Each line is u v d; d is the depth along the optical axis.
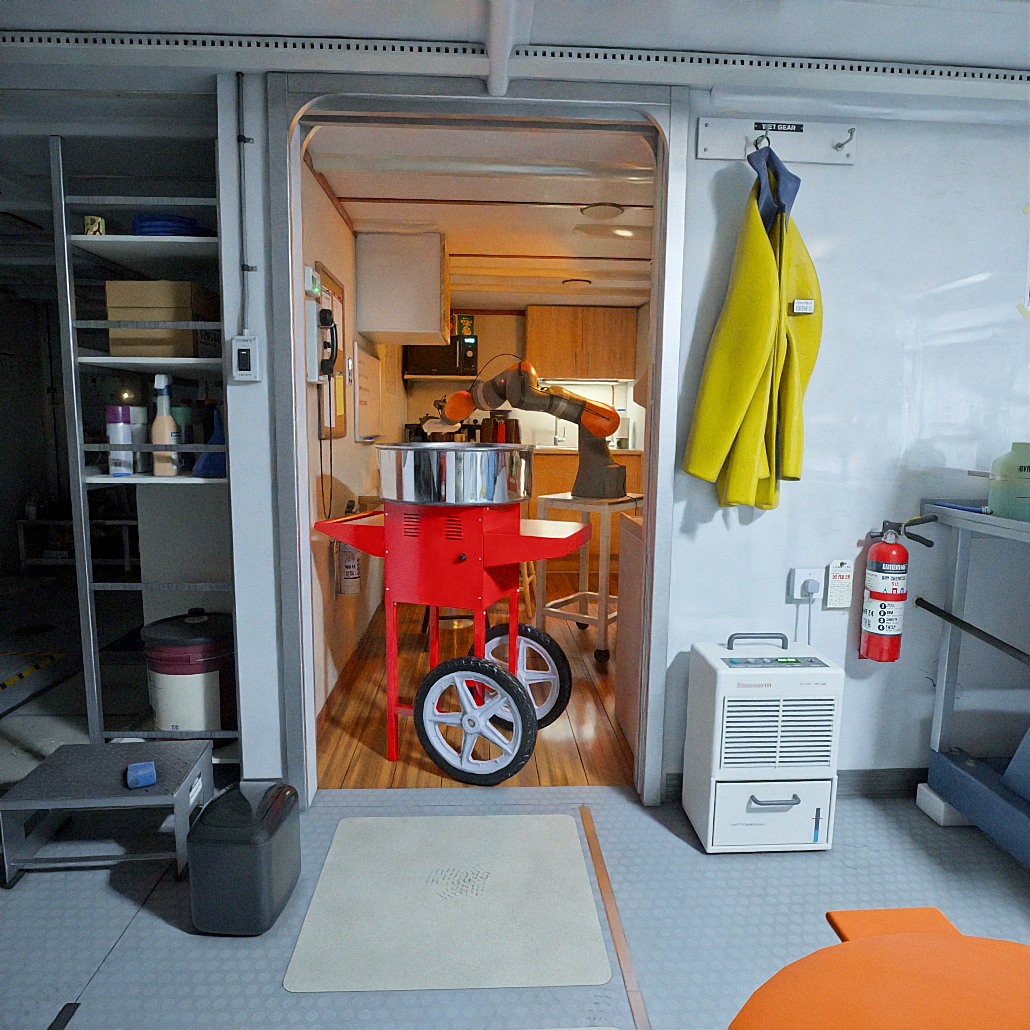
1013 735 2.105
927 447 1.972
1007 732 2.102
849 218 1.877
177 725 2.101
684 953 1.474
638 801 2.076
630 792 2.127
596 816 1.994
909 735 2.087
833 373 1.931
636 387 2.360
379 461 2.161
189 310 2.002
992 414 1.969
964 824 1.948
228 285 1.822
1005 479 1.759
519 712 2.068
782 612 2.016
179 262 2.144
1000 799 1.740
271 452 1.885
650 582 1.985
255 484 1.894
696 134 1.829
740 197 1.856
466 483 2.045
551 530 2.161
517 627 2.450
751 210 1.745
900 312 1.918
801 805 1.799
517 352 5.506
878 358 1.932
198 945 1.476
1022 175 1.884
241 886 1.466
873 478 1.976
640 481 5.119
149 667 2.116
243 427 1.872
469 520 2.104
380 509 4.059
